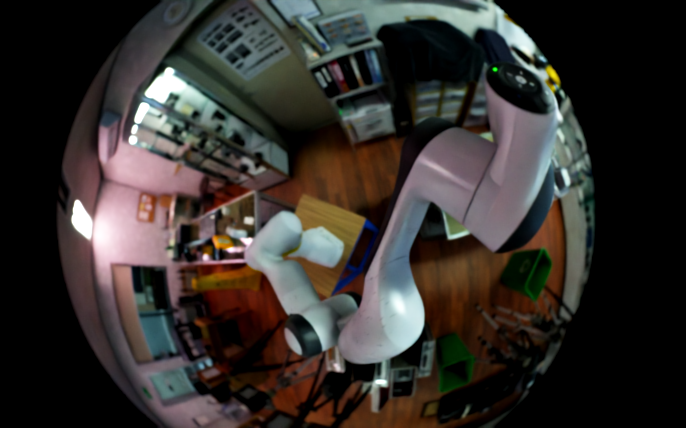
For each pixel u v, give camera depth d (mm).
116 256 1110
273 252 503
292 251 575
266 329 1895
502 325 768
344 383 1110
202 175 2184
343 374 1189
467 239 1193
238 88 1228
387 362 853
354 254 1624
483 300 987
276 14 475
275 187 2179
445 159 119
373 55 685
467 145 102
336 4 445
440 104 1039
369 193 1664
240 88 1218
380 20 556
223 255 1087
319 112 1835
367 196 1667
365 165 1727
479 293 1029
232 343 1736
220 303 2369
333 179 1851
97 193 771
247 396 600
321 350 258
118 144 737
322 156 1962
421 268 1342
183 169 1864
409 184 170
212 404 1279
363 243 1607
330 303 337
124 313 897
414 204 179
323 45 656
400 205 185
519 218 63
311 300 391
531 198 53
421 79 784
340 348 245
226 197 2649
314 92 1515
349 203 1732
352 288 1570
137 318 1131
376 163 1681
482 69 507
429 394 883
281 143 1988
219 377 748
